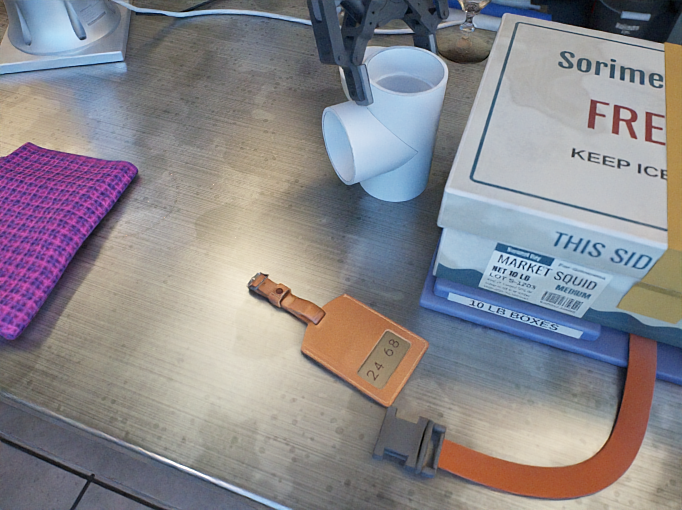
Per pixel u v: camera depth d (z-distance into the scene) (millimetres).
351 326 484
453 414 443
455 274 480
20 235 525
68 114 673
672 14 2120
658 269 381
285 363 470
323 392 454
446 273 483
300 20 795
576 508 399
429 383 459
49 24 703
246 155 628
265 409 445
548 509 399
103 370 465
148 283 520
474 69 732
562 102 458
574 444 428
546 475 410
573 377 463
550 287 447
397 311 502
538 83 474
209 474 414
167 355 474
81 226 537
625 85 474
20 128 657
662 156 419
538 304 470
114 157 626
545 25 532
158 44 767
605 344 471
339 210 577
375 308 504
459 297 487
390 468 417
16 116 671
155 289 516
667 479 411
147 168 615
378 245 549
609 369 467
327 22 440
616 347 469
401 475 414
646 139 430
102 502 1214
